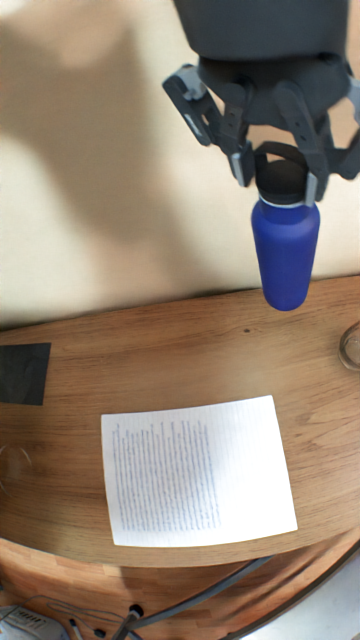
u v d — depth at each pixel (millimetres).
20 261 297
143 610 529
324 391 370
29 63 97
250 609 562
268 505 285
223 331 422
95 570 617
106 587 574
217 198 297
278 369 389
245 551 249
